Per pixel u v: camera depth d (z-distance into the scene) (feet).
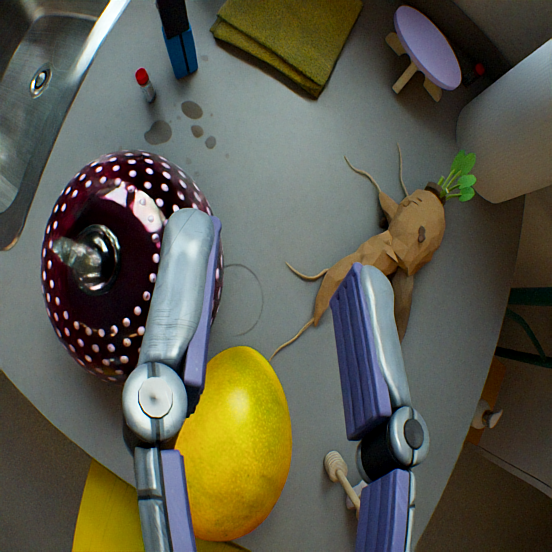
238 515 0.830
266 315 1.217
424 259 1.122
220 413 0.875
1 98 1.670
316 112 1.257
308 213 1.240
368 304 0.300
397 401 0.258
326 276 1.188
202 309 0.240
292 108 1.251
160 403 0.193
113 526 1.452
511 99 0.873
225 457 0.835
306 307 1.228
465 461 4.298
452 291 1.273
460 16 1.135
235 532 0.852
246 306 1.213
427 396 1.250
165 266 0.248
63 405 1.147
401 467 0.240
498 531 4.333
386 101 1.281
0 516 3.659
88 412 1.155
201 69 1.232
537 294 1.468
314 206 1.243
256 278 1.219
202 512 0.818
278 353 1.215
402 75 1.223
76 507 3.867
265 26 1.206
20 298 1.147
